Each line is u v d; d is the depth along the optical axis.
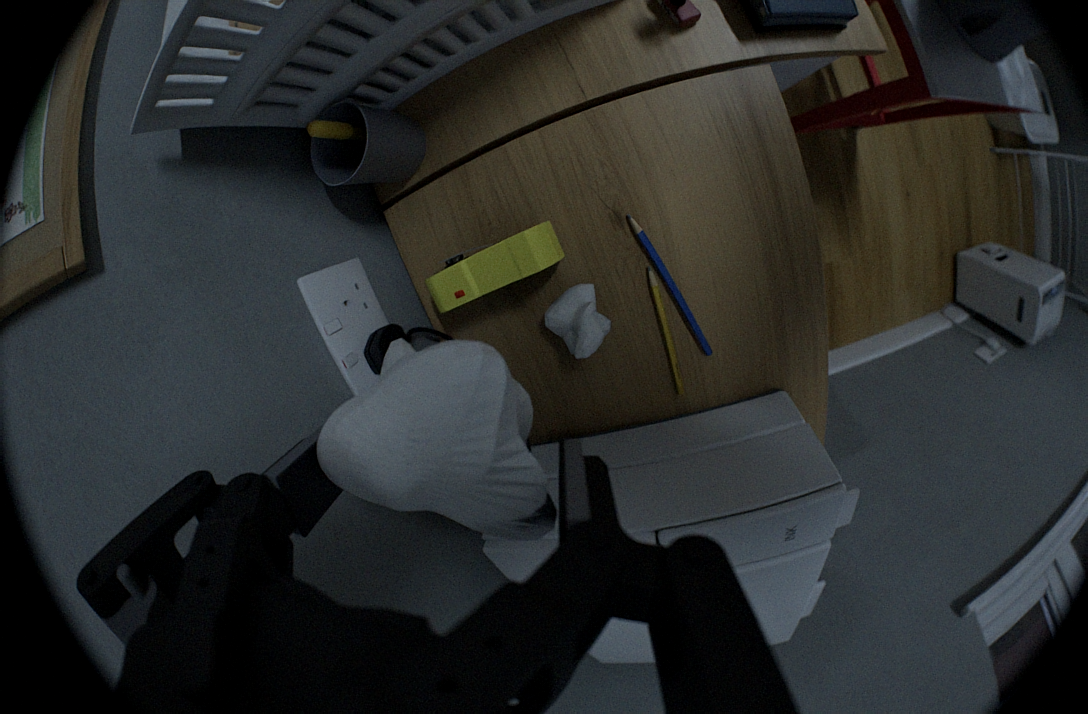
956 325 0.729
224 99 0.121
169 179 0.120
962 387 0.538
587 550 0.055
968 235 0.679
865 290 0.907
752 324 0.326
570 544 0.057
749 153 0.262
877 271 0.870
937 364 0.672
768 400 0.328
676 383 0.362
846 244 0.869
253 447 0.173
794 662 0.305
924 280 0.820
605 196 0.306
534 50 0.256
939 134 0.582
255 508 0.050
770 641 0.319
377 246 0.361
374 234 0.359
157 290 0.117
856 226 0.836
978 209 0.617
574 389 0.396
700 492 0.262
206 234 0.159
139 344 0.100
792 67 0.276
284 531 0.062
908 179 0.708
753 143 0.257
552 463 0.377
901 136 0.655
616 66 0.252
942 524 0.327
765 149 0.256
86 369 0.056
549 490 0.336
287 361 0.223
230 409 0.163
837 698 0.194
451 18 0.186
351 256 0.318
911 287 0.847
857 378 0.851
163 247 0.122
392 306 0.366
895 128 0.652
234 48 0.088
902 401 0.665
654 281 0.322
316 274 0.261
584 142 0.288
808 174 0.819
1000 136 0.417
